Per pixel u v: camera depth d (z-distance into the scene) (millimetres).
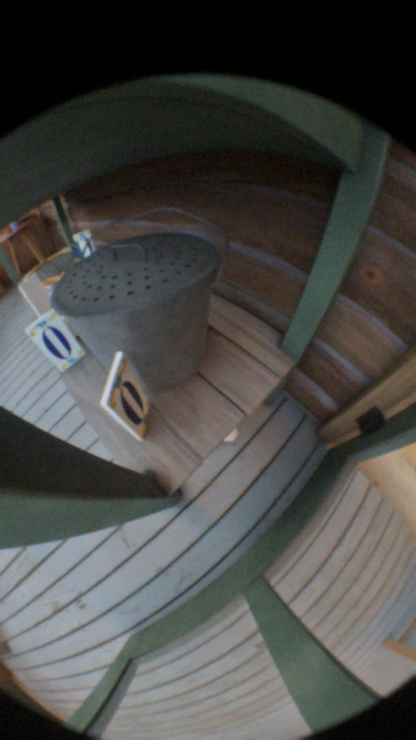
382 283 195
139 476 249
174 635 249
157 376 325
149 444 346
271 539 403
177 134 54
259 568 324
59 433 613
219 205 293
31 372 733
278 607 180
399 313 204
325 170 106
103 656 293
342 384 423
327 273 218
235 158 169
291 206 212
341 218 135
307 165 116
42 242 1176
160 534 491
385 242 144
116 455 339
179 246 240
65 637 307
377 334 273
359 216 113
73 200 549
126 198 405
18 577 388
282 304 408
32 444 72
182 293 198
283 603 183
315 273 234
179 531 495
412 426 204
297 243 266
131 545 477
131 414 286
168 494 312
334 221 146
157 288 191
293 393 604
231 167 194
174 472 326
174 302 203
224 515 512
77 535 110
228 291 510
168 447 343
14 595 346
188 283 191
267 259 349
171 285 192
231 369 401
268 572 297
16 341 842
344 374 403
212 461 569
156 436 351
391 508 462
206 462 569
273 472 549
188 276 199
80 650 289
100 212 533
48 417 638
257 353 416
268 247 320
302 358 477
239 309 475
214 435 349
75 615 362
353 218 122
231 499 525
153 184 324
